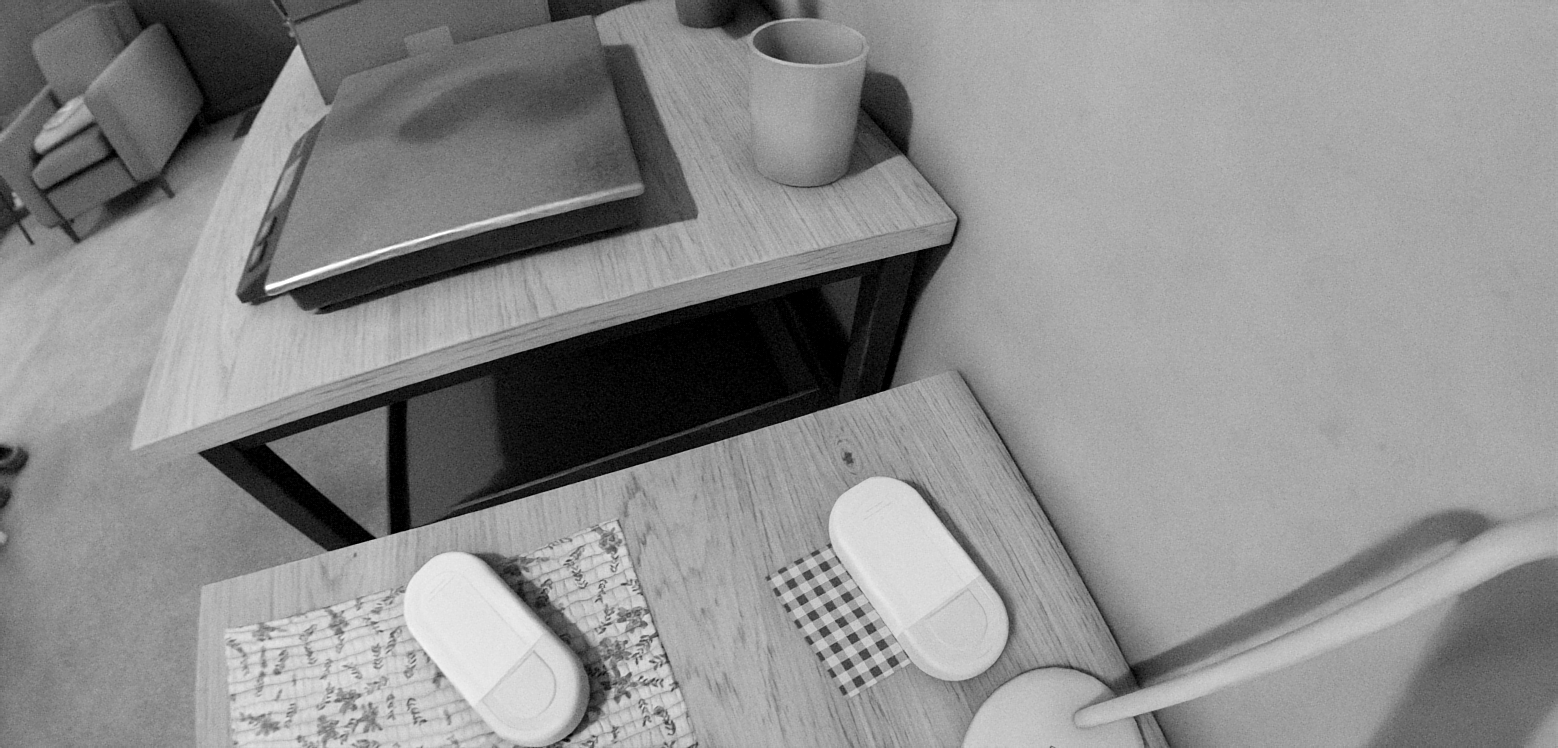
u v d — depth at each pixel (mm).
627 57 552
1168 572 295
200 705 303
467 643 325
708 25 586
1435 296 135
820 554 385
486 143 387
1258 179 193
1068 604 361
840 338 721
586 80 435
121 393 1359
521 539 389
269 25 2126
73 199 1665
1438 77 113
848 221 404
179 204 1911
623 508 403
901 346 568
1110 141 264
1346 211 160
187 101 2007
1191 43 200
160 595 1031
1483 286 118
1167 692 224
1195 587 276
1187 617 285
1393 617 120
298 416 337
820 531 395
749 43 363
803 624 358
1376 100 136
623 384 762
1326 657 197
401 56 534
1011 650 346
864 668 342
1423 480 149
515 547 385
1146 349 281
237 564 1094
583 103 413
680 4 574
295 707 312
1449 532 140
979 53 334
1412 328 146
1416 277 140
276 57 2252
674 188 424
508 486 679
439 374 358
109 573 1044
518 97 424
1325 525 195
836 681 338
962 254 426
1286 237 188
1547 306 98
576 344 417
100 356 1445
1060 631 351
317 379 328
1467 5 95
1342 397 179
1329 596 195
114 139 1599
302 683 321
